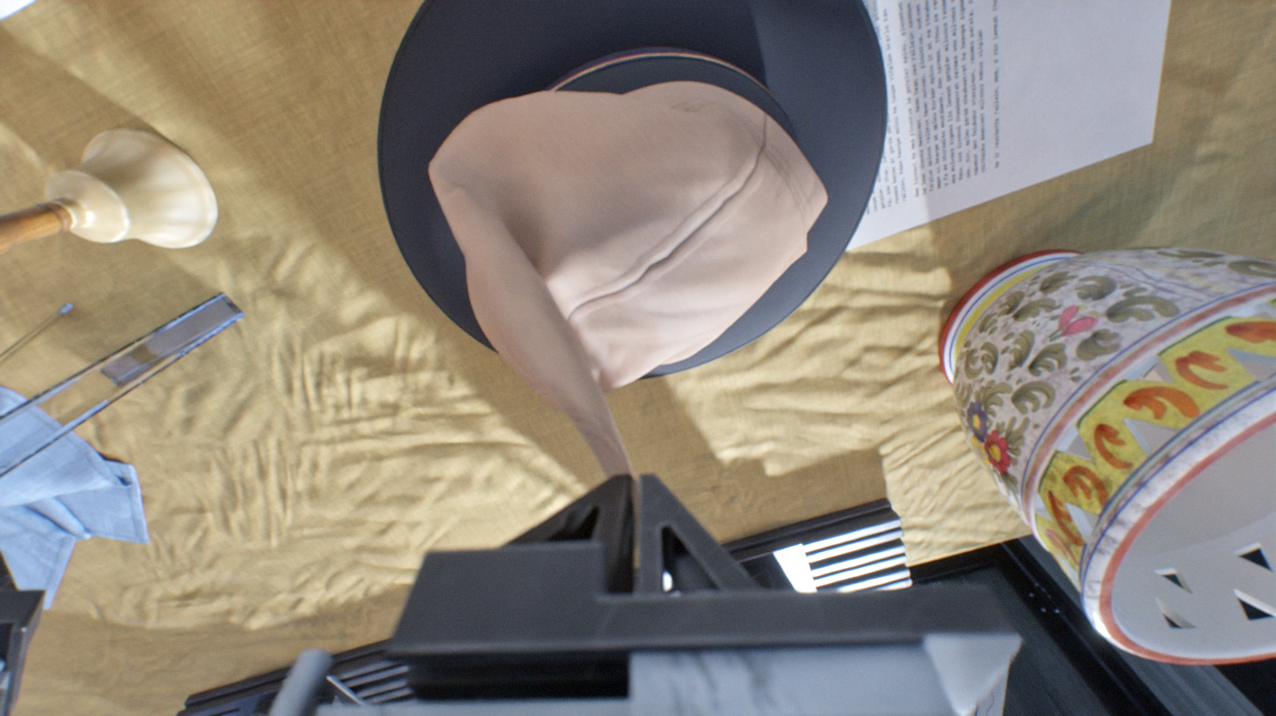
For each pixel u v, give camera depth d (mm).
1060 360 294
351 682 603
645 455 489
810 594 71
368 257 381
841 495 527
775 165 233
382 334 413
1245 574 325
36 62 312
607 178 214
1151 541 358
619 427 471
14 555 515
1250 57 340
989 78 339
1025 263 396
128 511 494
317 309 400
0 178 344
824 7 294
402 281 392
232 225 366
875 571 554
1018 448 311
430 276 363
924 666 64
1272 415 205
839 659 66
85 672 621
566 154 215
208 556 531
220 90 324
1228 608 316
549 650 69
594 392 151
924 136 356
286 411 446
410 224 343
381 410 450
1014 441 314
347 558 541
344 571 551
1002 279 400
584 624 70
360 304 400
